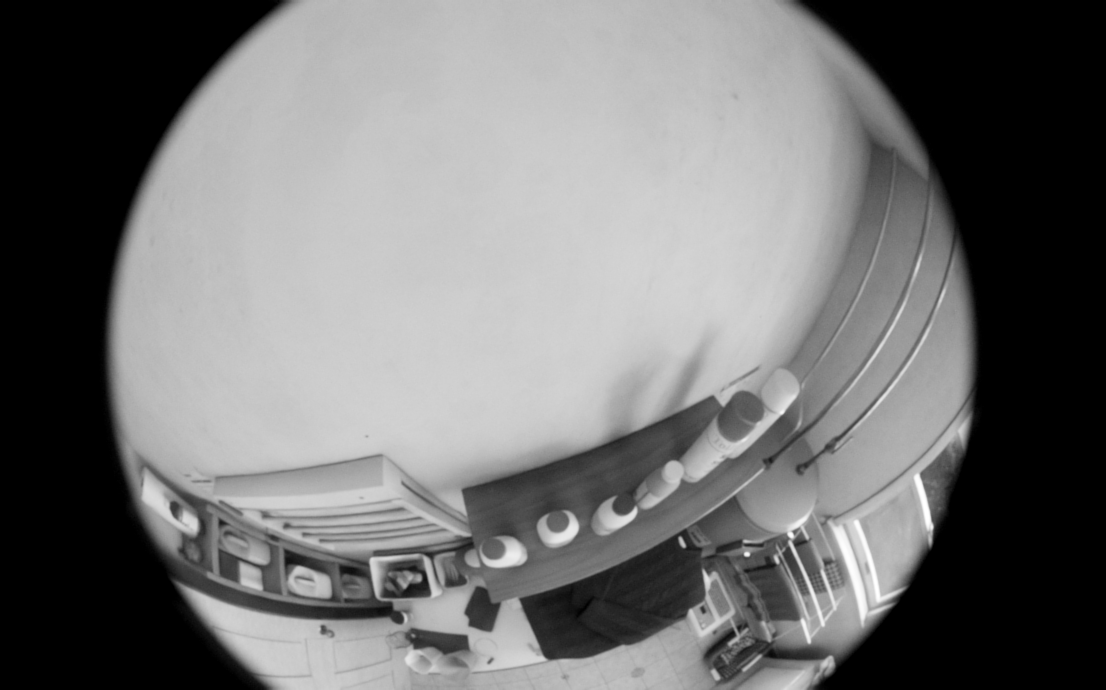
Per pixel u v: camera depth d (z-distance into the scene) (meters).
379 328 0.209
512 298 0.237
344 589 0.751
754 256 0.304
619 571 0.724
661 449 0.518
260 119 0.055
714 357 0.462
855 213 0.333
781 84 0.111
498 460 0.440
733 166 0.196
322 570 0.697
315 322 0.179
